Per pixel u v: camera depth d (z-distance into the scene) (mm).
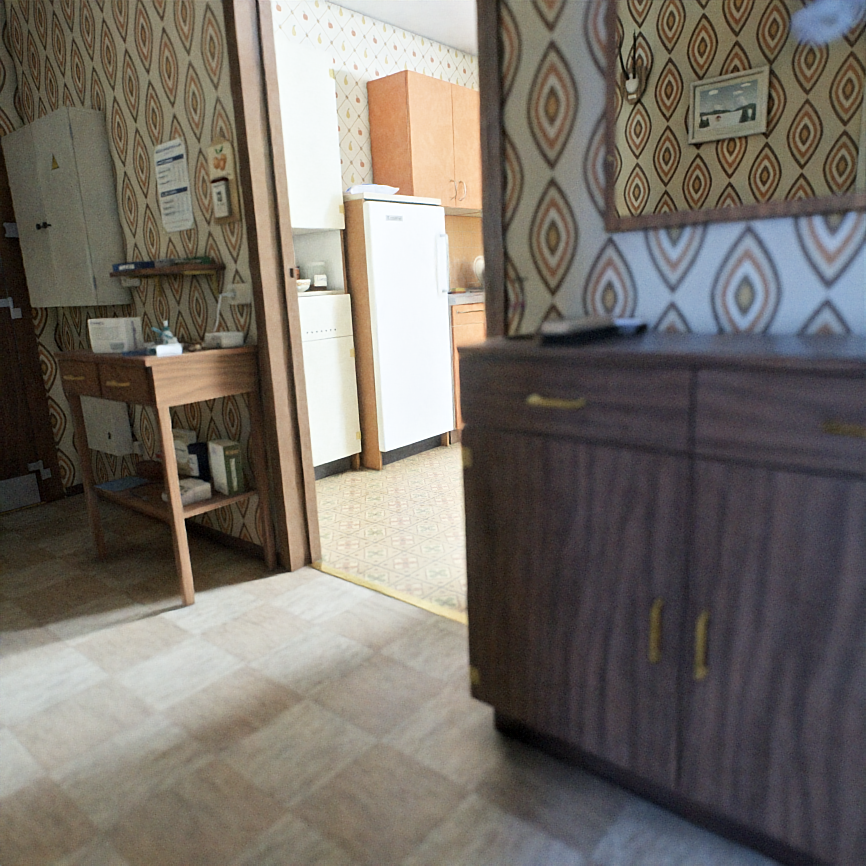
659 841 1154
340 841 1187
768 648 989
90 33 2482
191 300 2402
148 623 2008
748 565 983
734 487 973
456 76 4481
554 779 1308
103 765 1410
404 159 3796
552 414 1149
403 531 2645
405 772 1346
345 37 3715
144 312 2643
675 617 1076
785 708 990
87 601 2174
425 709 1541
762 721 1017
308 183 3068
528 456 1199
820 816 989
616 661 1166
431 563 2333
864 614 896
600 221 1351
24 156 2727
